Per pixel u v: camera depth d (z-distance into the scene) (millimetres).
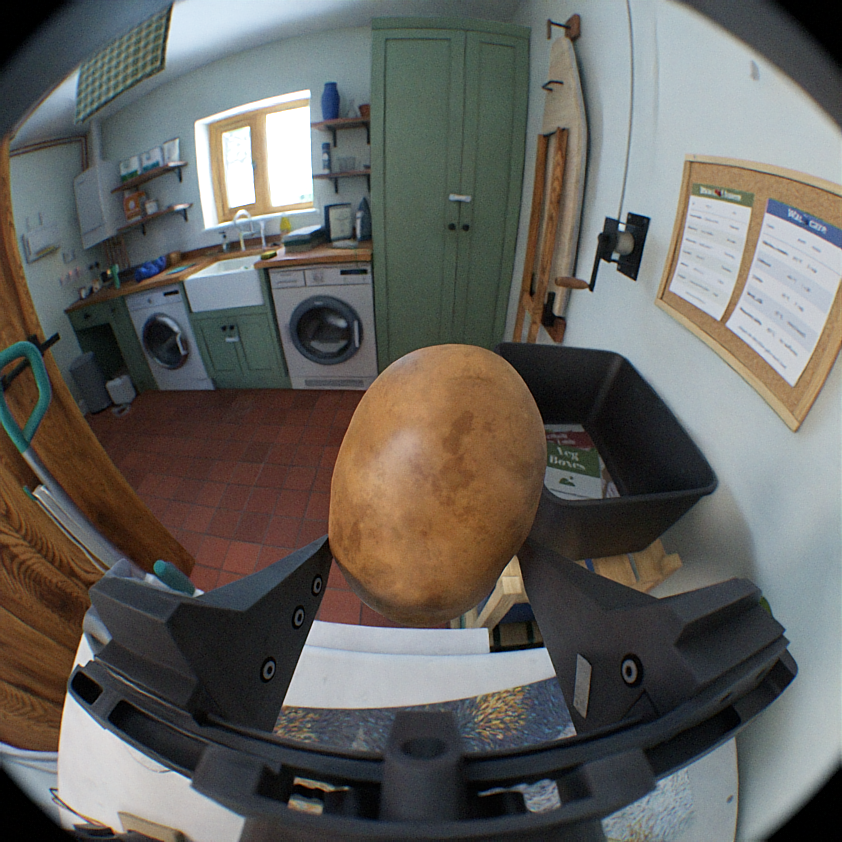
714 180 281
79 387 1697
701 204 328
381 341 1853
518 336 1291
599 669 57
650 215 485
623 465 581
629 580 419
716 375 376
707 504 382
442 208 1384
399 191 1332
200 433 1777
